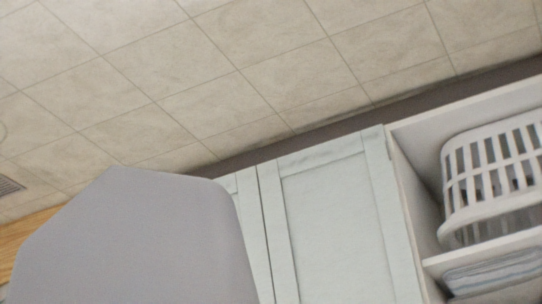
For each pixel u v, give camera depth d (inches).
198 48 70.82
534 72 77.24
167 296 3.11
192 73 74.07
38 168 85.83
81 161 85.69
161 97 76.91
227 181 83.53
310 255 76.75
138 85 74.67
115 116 78.82
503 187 75.24
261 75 75.73
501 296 75.95
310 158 80.32
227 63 73.36
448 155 84.48
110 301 3.06
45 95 74.10
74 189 91.03
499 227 92.24
